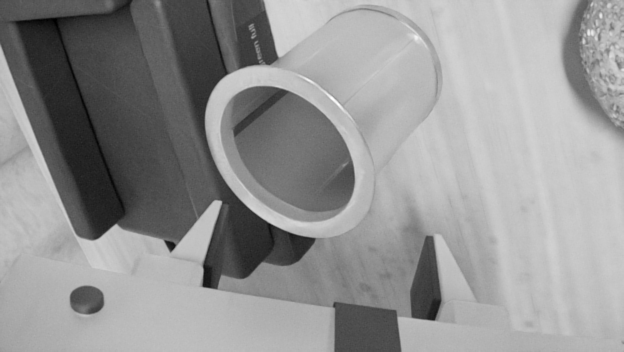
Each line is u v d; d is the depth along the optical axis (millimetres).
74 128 330
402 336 124
